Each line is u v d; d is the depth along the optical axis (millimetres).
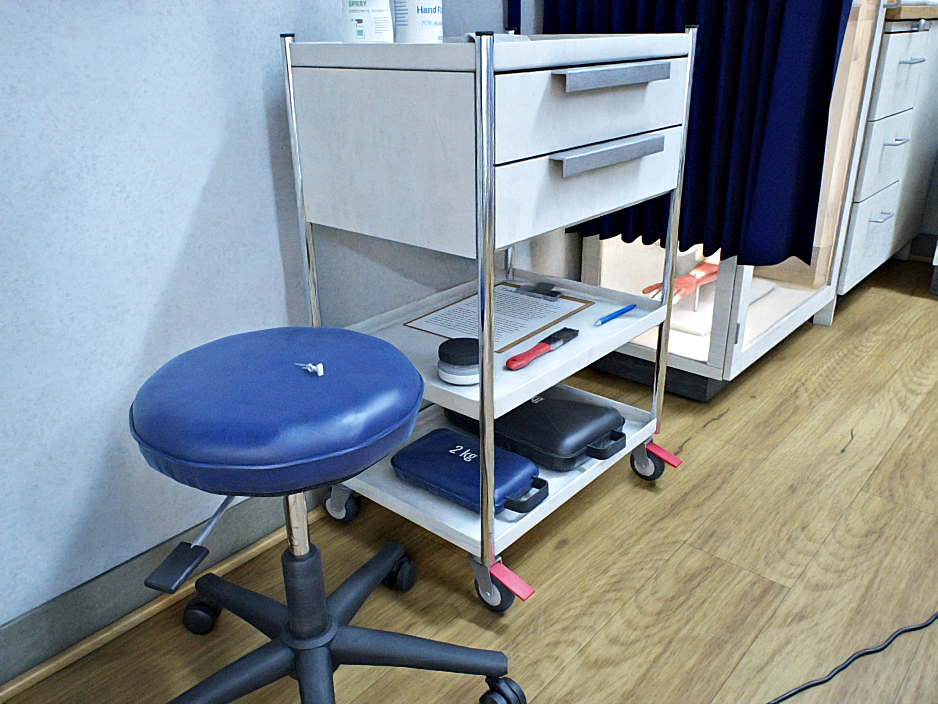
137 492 1204
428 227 1055
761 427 1792
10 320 1002
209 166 1161
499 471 1326
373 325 1425
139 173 1083
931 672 1115
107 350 1111
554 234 1908
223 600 1139
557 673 1126
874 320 2410
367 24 1106
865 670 1121
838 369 2079
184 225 1154
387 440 814
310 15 1229
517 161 1015
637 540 1411
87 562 1169
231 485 759
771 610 1238
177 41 1078
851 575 1312
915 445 1705
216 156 1166
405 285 1548
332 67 1089
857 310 2494
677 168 1350
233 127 1175
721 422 1818
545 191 1066
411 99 1004
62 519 1122
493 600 1232
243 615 1105
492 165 959
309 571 970
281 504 1426
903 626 1200
